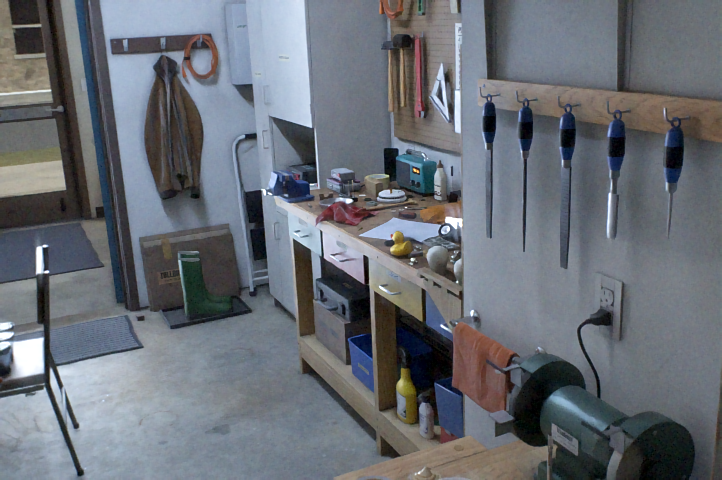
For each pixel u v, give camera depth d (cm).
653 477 126.1
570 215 153.1
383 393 305.4
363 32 371.1
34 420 353.1
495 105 166.7
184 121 456.7
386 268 275.3
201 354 414.4
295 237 357.5
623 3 130.7
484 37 166.2
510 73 163.2
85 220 710.2
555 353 164.6
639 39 130.1
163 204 474.8
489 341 174.9
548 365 147.1
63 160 702.7
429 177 344.9
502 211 173.8
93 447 328.2
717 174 120.3
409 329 365.2
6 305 501.6
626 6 131.1
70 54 676.1
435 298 208.9
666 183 123.2
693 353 130.4
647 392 141.6
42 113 686.1
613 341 147.7
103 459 318.8
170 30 453.1
